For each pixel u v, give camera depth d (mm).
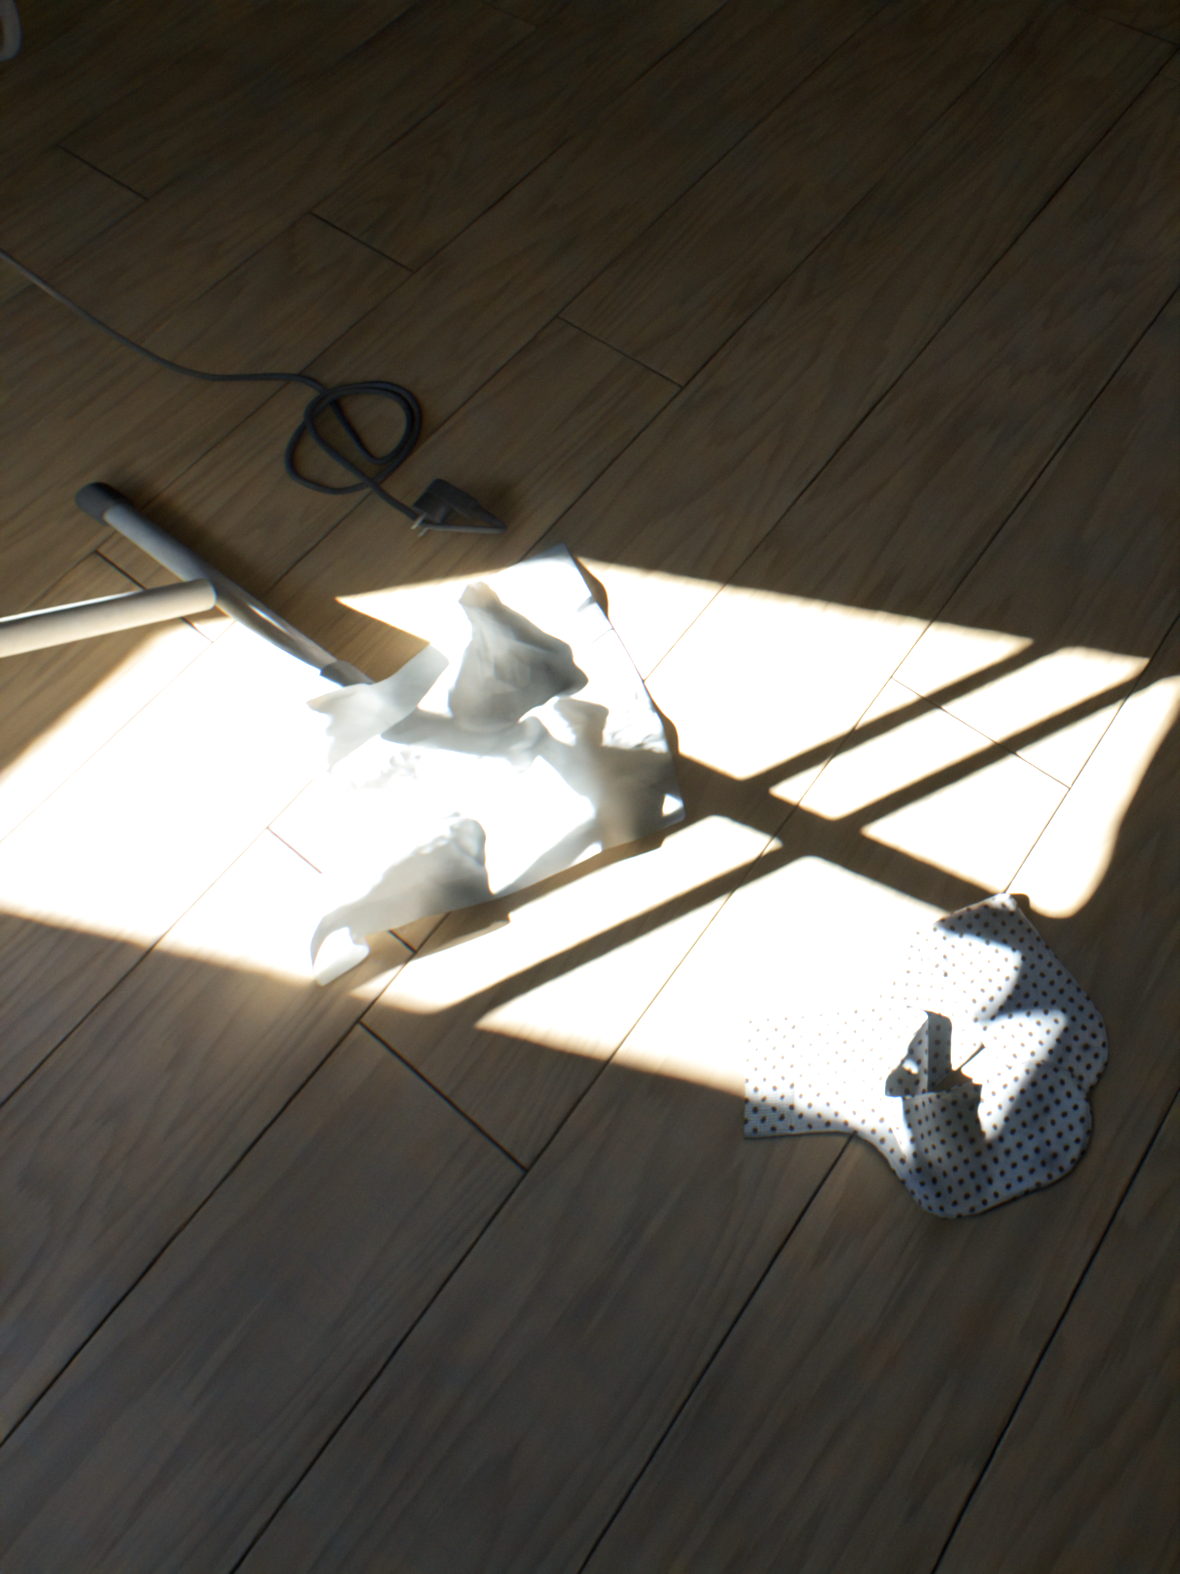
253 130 1415
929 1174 797
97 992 907
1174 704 988
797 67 1429
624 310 1240
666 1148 834
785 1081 849
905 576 1062
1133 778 957
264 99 1444
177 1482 750
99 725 1021
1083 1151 820
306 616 1068
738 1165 826
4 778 1000
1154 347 1183
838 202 1307
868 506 1102
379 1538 731
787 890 923
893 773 968
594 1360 772
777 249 1275
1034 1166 815
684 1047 867
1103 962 885
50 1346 790
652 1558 721
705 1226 808
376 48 1485
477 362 1212
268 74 1468
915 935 887
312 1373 776
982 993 871
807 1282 789
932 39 1445
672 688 1015
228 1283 804
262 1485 747
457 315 1247
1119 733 977
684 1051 866
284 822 969
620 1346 776
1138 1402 748
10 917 939
